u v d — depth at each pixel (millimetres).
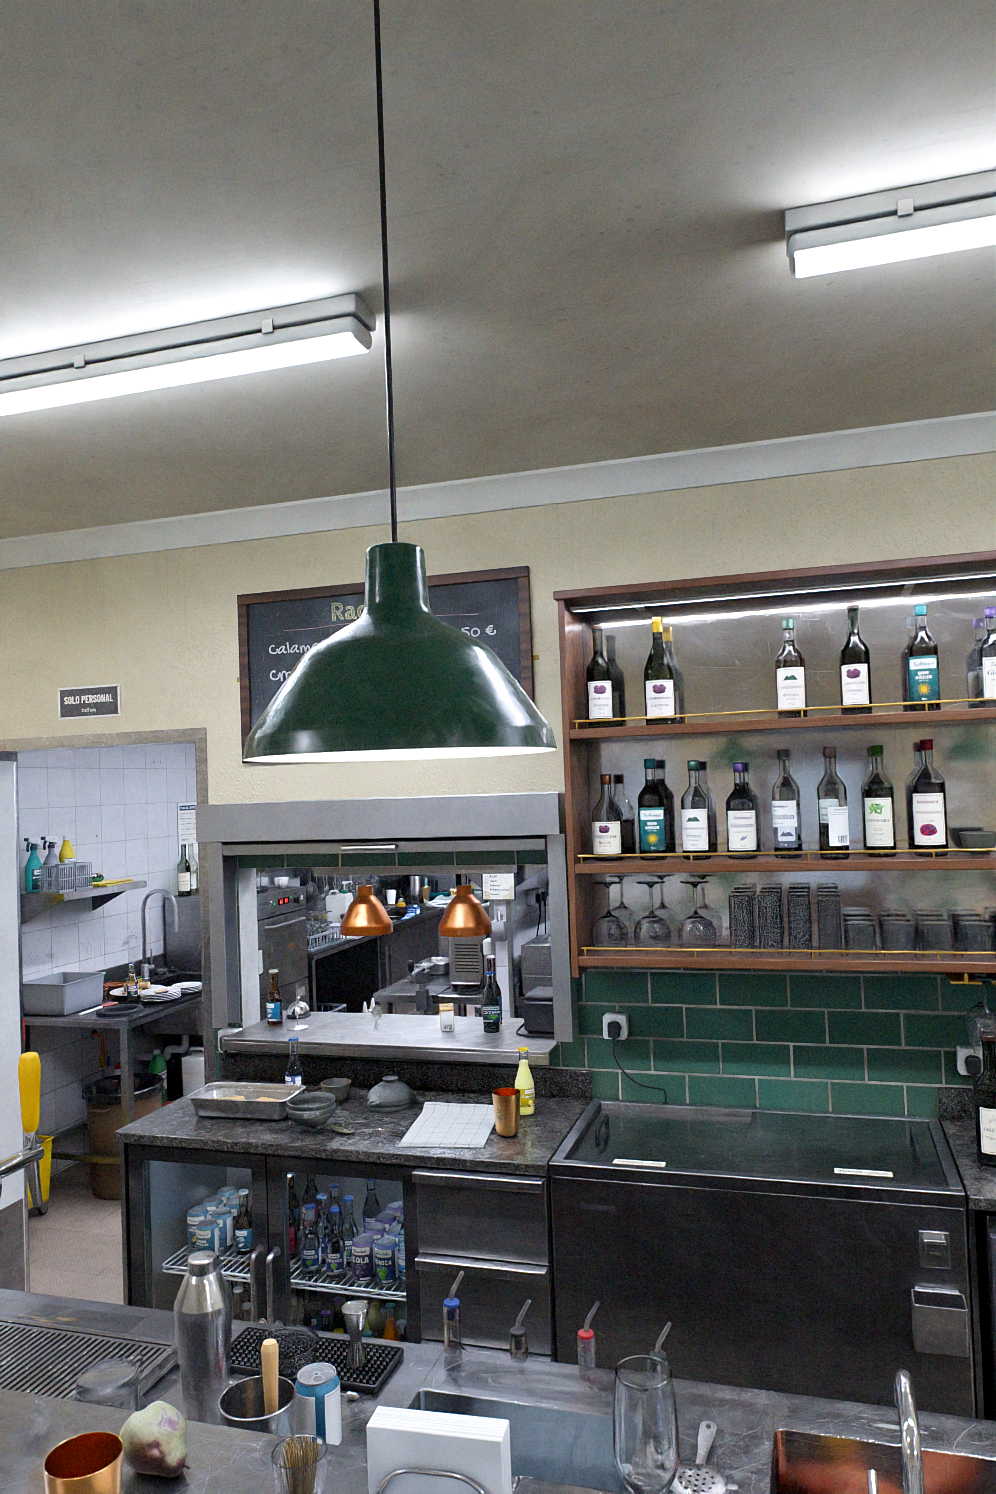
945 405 2712
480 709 888
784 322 2181
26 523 3532
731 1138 2780
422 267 1896
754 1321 2445
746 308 2109
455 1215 2657
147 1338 1762
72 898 4886
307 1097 2987
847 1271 2386
